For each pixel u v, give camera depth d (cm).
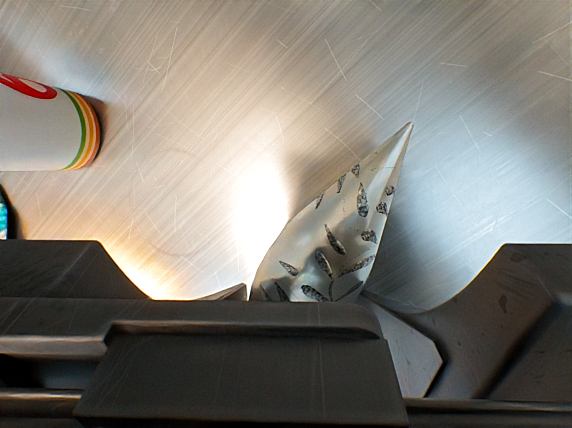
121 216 19.1
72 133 16.6
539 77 12.1
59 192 20.3
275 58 15.0
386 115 13.9
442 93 13.1
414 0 12.9
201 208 17.4
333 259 10.5
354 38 13.8
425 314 6.6
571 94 11.9
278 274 11.5
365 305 11.2
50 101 15.7
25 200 21.3
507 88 12.5
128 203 18.8
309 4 14.2
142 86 17.3
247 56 15.3
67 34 18.3
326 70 14.4
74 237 20.5
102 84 18.1
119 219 19.2
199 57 16.1
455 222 13.7
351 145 14.5
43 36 18.8
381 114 14.0
